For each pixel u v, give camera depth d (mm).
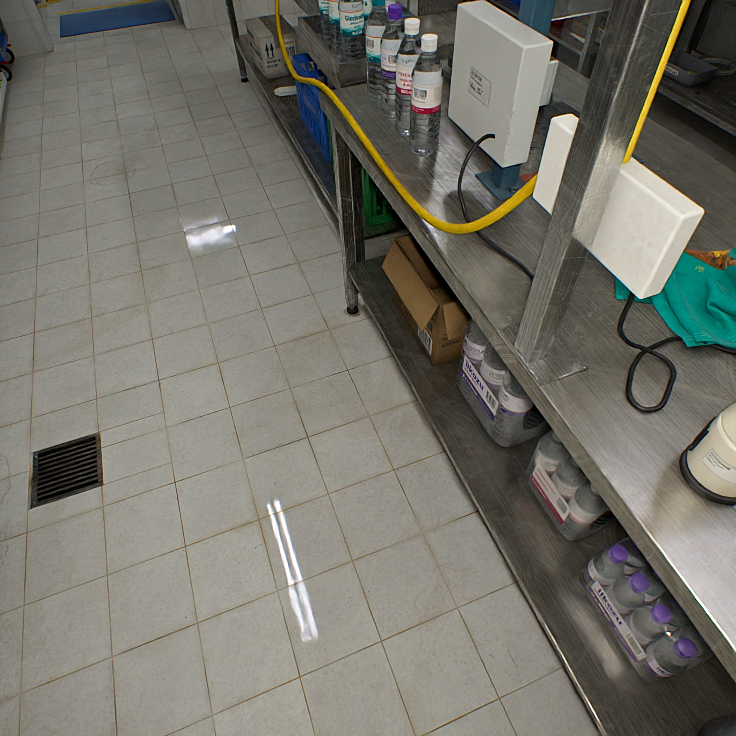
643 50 449
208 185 2571
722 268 891
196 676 1230
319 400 1727
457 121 1037
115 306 2040
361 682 1213
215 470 1573
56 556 1419
